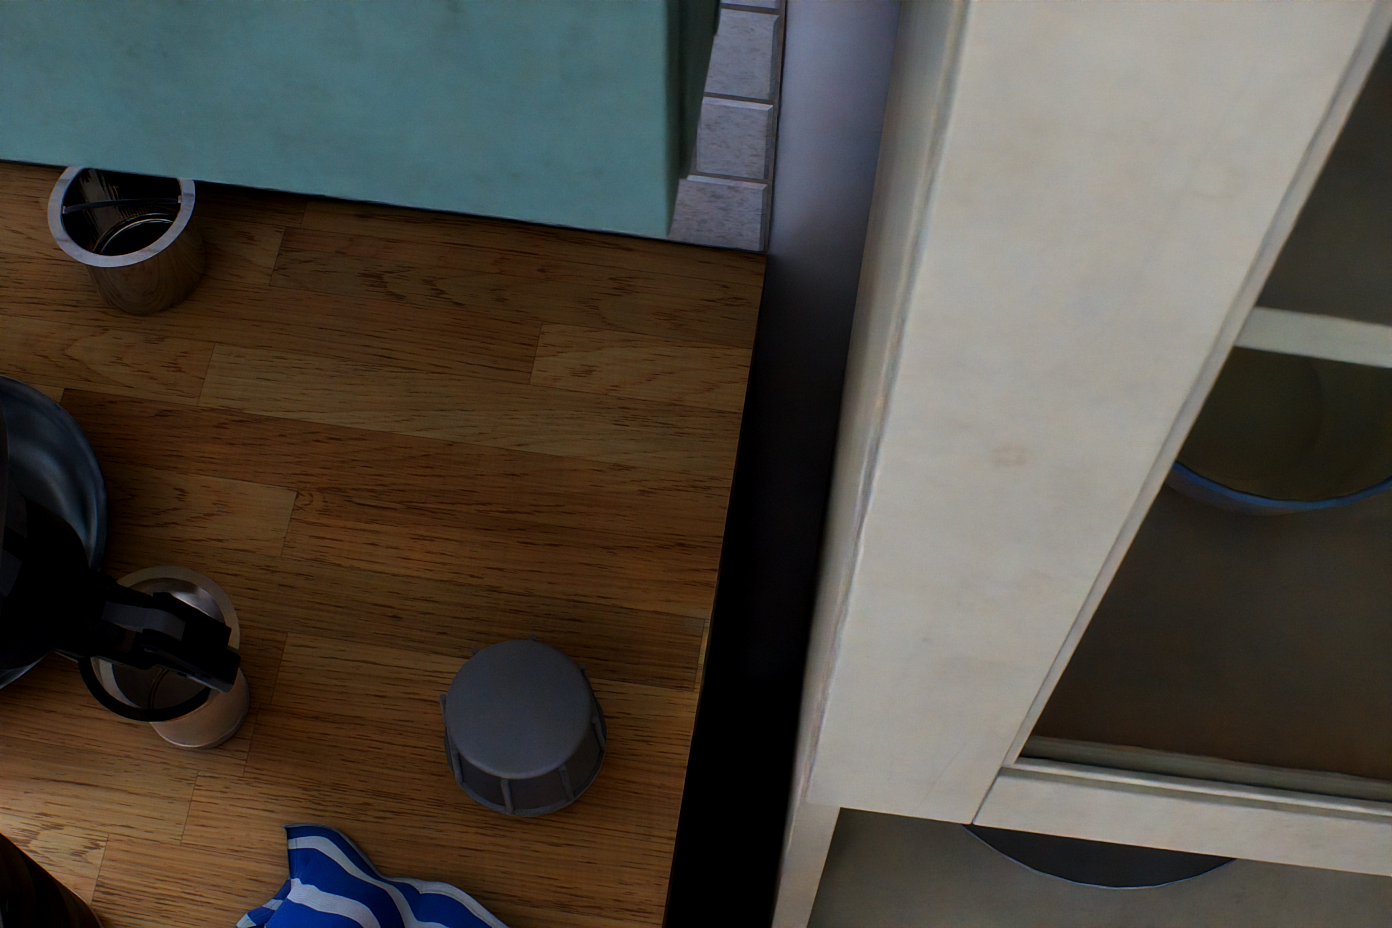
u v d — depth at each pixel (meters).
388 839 0.995
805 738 0.795
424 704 1.027
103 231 1.144
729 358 1.120
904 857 1.065
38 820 0.996
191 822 0.997
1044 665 0.555
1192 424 0.424
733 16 0.951
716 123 1.034
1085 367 0.400
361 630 1.045
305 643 1.042
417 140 0.482
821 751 0.657
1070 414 0.419
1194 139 0.325
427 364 1.117
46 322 1.127
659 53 0.436
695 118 0.512
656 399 1.108
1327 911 1.051
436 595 1.055
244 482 1.083
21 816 0.997
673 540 1.070
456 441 1.095
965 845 1.068
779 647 1.745
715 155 1.061
